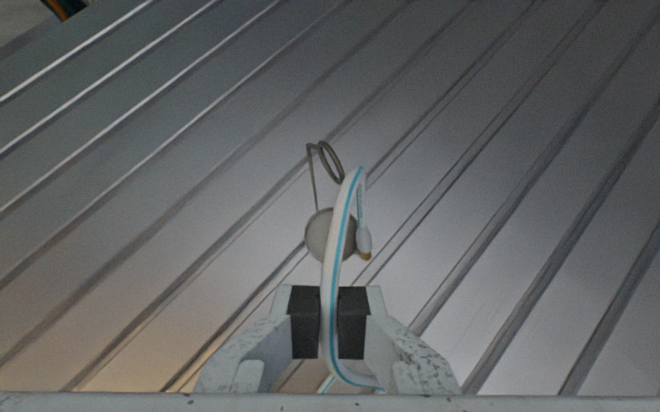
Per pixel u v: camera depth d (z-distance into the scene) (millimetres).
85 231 237
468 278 225
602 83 297
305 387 203
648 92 279
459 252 232
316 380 204
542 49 296
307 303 88
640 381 204
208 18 308
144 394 52
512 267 228
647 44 298
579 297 221
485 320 216
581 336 213
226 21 307
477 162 256
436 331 214
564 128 281
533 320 216
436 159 257
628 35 301
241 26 304
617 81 283
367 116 271
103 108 273
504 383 203
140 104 275
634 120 270
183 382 214
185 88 280
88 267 228
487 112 272
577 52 294
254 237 235
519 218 240
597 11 319
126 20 311
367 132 265
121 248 232
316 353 89
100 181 250
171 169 254
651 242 242
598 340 217
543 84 282
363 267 228
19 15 406
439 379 63
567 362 208
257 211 255
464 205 244
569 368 206
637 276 229
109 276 226
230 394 52
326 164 123
